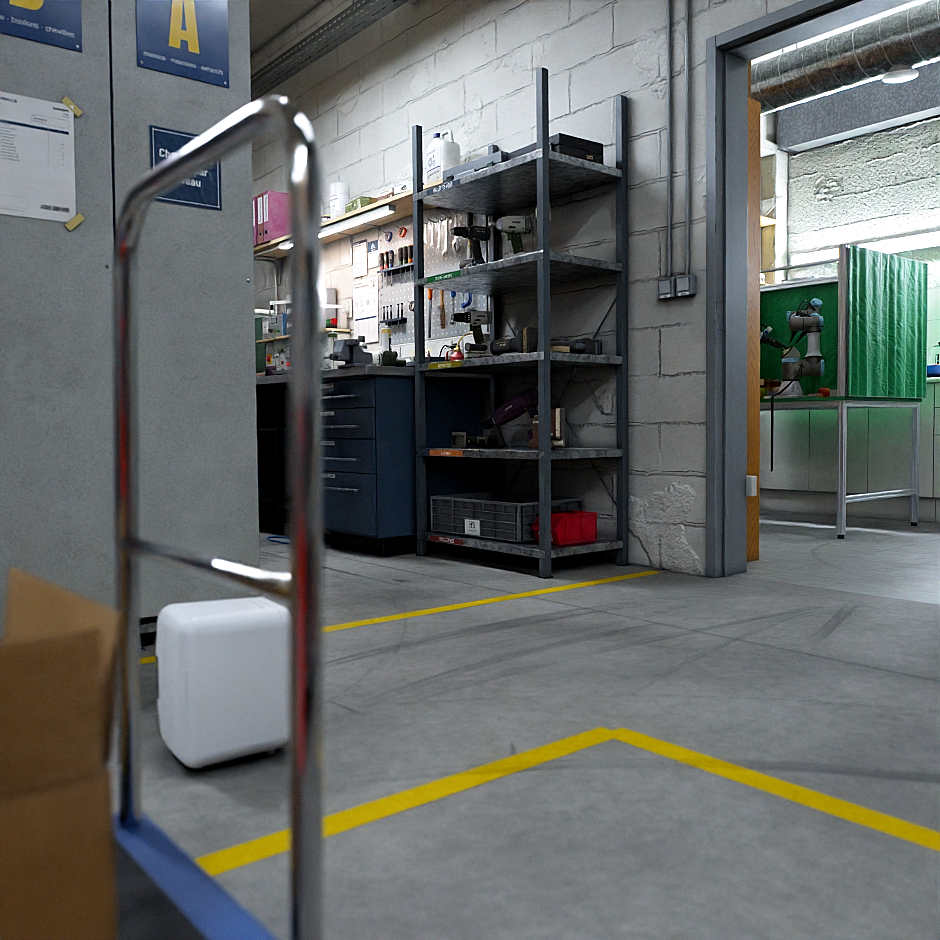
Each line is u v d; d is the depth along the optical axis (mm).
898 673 2113
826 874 1173
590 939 1031
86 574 2304
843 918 1068
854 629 2570
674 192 3548
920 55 3832
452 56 4603
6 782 576
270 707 1583
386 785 1484
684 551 3574
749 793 1436
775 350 5827
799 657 2269
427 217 4787
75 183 2258
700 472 3501
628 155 3723
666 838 1283
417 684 2067
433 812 1378
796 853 1232
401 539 4167
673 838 1282
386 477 4089
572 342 3815
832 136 6112
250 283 2571
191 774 1537
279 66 5459
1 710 569
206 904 807
